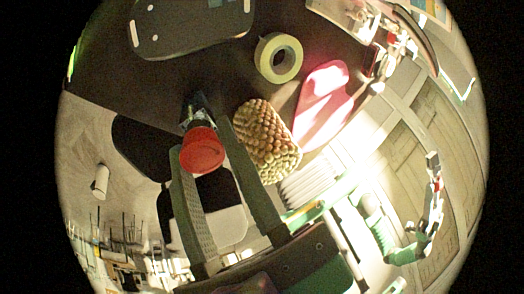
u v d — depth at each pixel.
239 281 0.053
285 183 0.662
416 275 0.337
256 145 0.139
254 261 0.066
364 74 0.215
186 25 0.058
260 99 0.175
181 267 1.894
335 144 1.151
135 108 0.096
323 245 0.060
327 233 0.062
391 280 0.511
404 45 0.138
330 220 0.566
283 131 0.148
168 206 0.532
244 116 0.162
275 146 0.132
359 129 1.048
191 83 0.121
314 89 0.188
